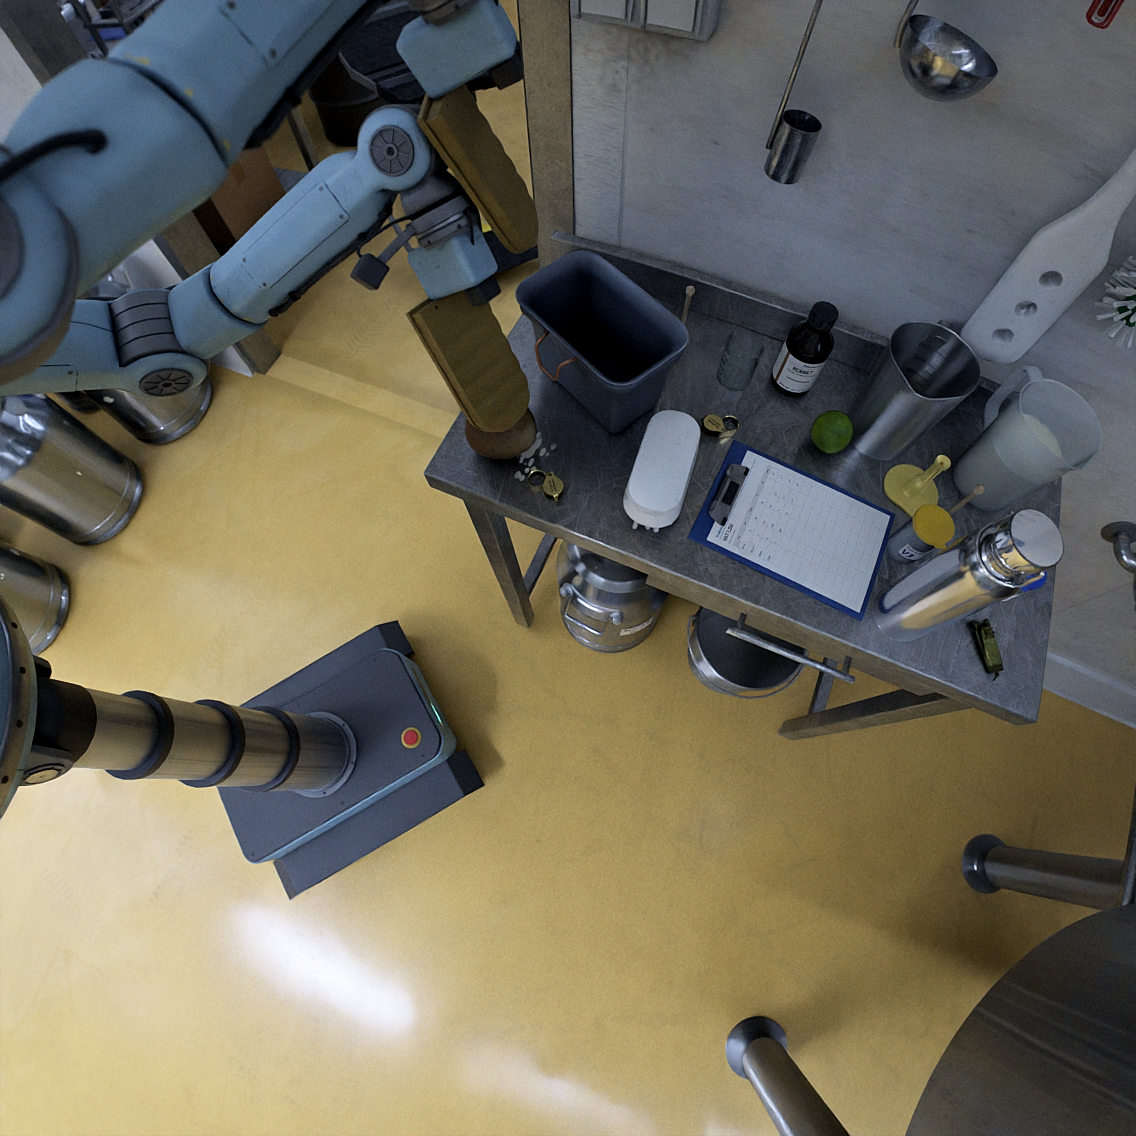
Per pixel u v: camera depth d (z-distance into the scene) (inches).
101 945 50.55
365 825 50.68
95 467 61.24
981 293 26.18
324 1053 47.50
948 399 23.13
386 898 52.91
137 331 20.36
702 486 28.63
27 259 7.17
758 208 28.00
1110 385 26.49
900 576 26.70
